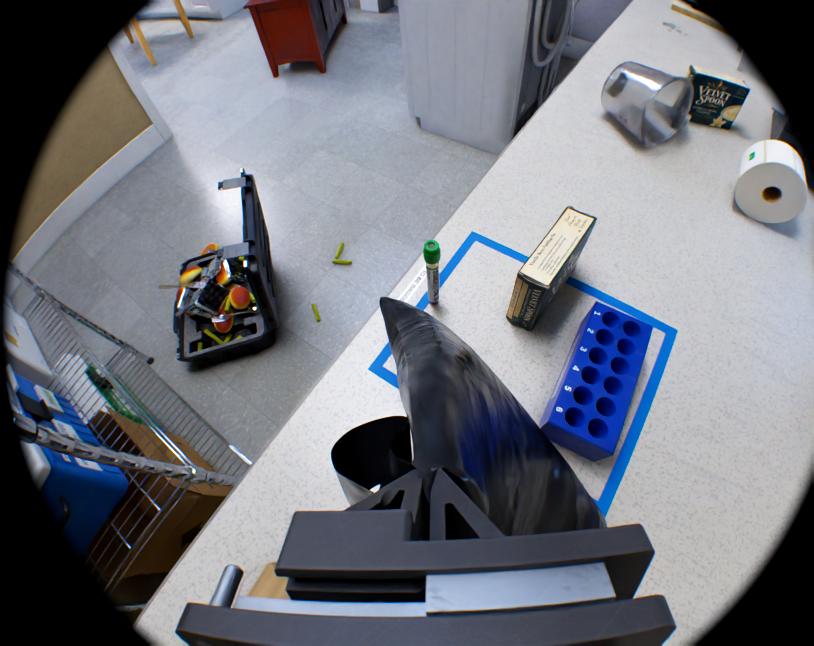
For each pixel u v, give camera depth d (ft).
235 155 6.589
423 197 5.753
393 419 0.842
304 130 6.782
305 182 6.082
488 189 1.695
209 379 4.524
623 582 0.260
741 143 1.807
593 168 1.730
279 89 7.596
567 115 1.937
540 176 1.718
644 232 1.534
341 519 0.294
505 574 0.248
